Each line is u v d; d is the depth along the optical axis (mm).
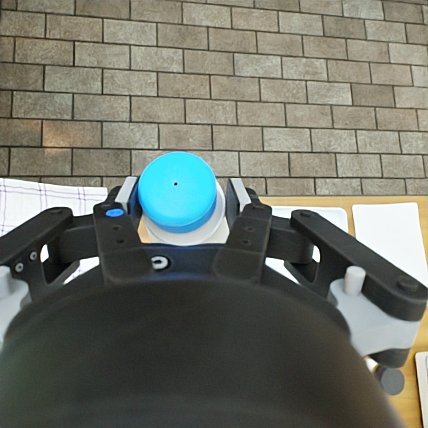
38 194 400
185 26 1281
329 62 1368
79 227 126
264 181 1243
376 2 1455
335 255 108
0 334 80
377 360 96
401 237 515
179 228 156
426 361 461
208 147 1226
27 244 103
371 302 95
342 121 1338
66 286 87
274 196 490
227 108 1261
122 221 109
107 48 1216
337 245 110
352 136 1335
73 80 1177
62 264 129
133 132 1186
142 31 1249
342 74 1370
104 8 1236
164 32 1263
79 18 1214
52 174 1117
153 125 1202
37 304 80
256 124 1272
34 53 1167
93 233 128
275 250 135
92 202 402
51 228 114
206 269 96
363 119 1356
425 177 1369
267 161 1257
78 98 1170
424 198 532
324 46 1375
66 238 125
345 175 1304
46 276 121
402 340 90
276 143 1274
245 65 1301
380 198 519
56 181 1116
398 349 92
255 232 105
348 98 1359
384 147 1353
